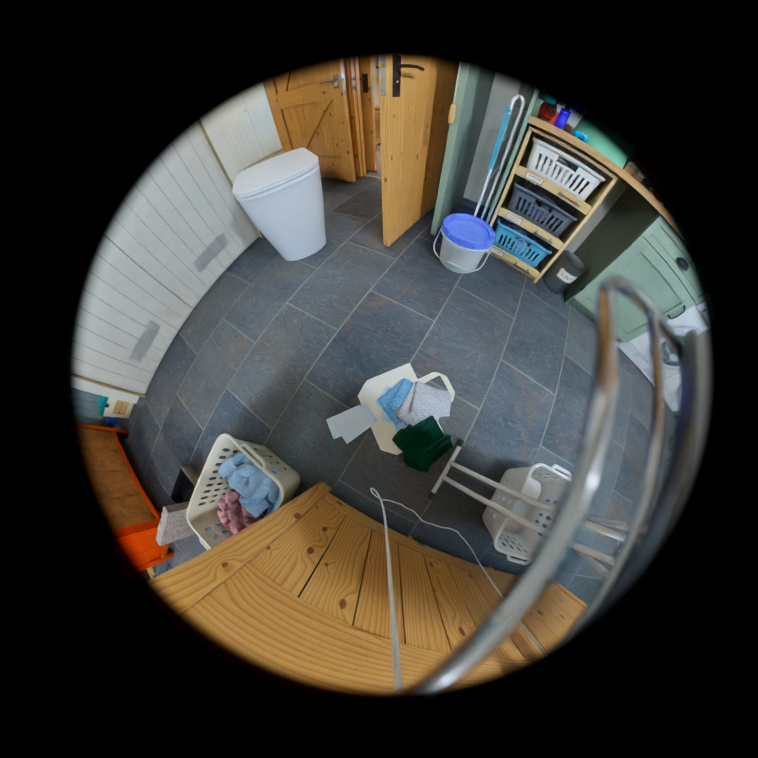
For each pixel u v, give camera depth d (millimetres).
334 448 863
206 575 143
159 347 916
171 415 869
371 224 1277
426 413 853
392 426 885
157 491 716
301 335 1015
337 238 1232
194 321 1058
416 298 1081
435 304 1072
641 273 552
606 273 723
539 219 806
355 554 440
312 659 105
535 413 909
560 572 634
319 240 1121
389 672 115
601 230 777
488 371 970
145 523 447
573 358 1000
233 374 952
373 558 458
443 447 851
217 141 467
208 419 878
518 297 1109
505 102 480
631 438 844
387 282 1112
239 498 627
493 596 417
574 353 1010
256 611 143
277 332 1021
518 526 746
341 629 182
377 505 795
